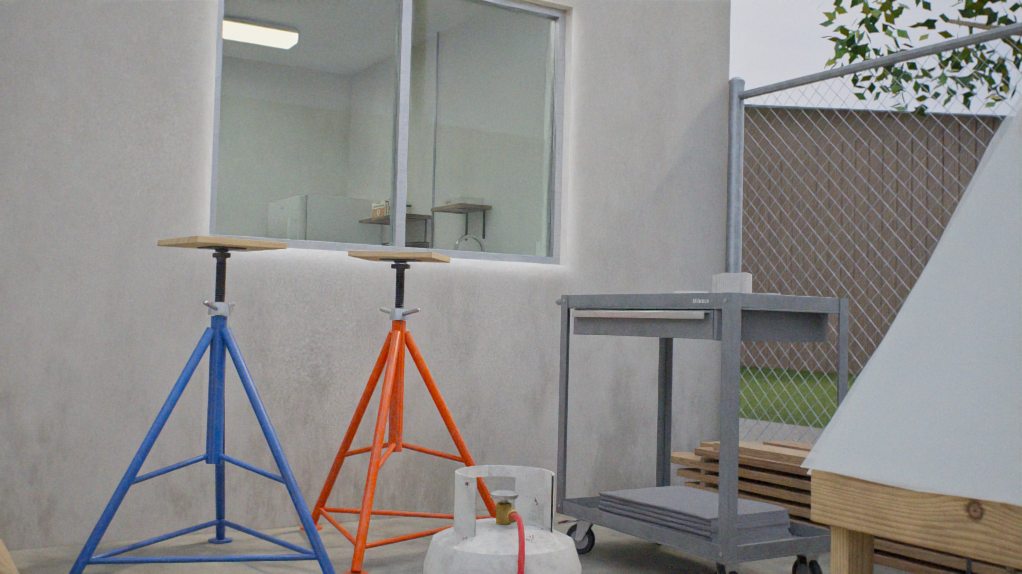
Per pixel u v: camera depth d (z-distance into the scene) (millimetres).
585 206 4417
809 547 2895
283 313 3714
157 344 3483
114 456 3405
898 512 1613
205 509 3556
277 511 3689
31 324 3282
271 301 3691
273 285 3696
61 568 3024
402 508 3944
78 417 3350
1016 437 1521
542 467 4279
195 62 3566
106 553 2882
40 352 3294
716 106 4818
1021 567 1438
